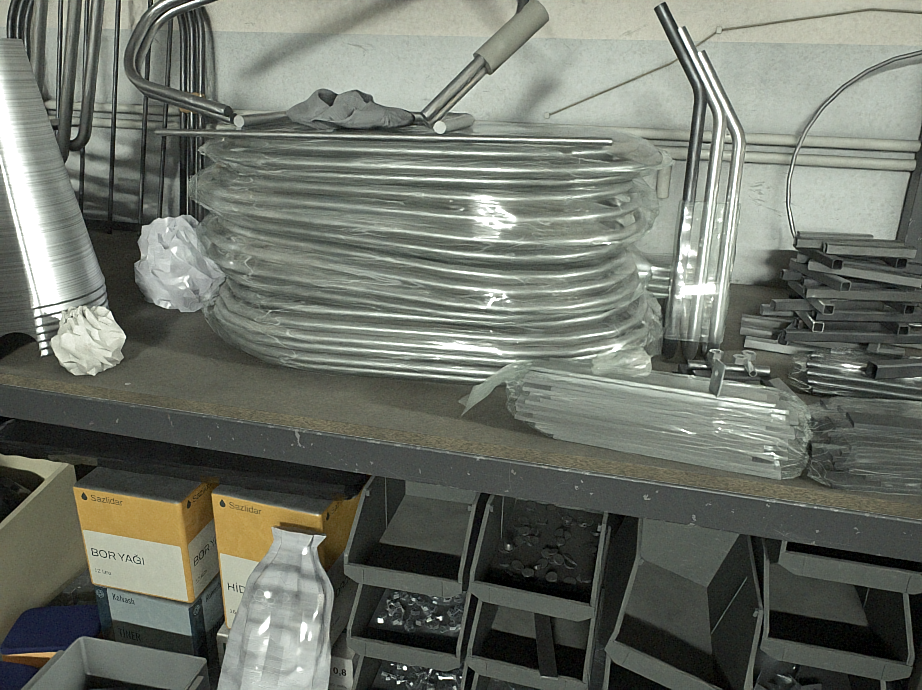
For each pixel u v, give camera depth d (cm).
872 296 112.2
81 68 177.9
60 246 108.2
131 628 154.3
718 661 122.0
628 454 86.0
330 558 141.8
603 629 120.1
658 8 101.8
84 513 145.0
